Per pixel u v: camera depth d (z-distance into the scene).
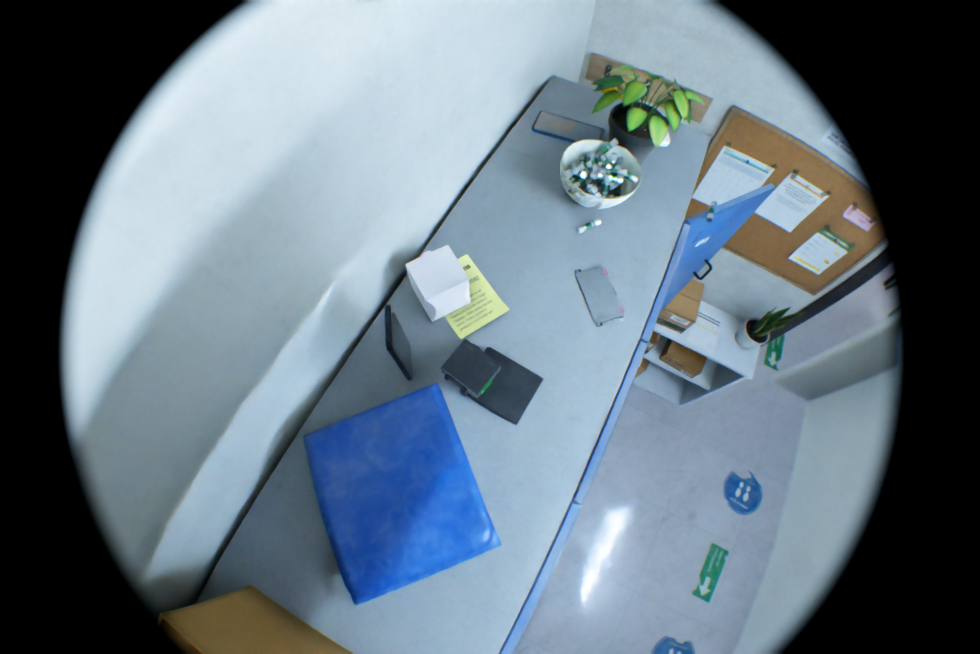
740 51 0.862
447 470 0.523
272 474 0.566
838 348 0.236
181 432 0.377
